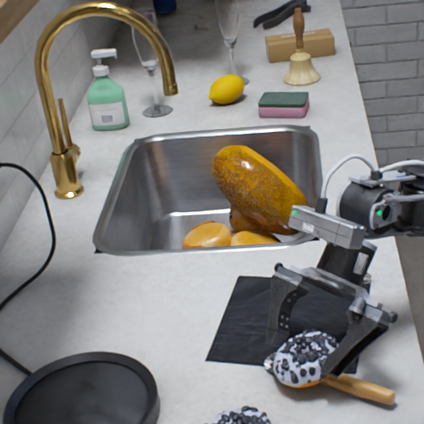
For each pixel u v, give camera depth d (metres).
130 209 1.500
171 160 1.633
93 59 1.966
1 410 0.978
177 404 0.951
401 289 1.093
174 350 1.037
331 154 1.462
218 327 1.066
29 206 1.424
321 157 1.457
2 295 1.192
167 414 0.939
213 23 2.229
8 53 1.393
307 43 1.885
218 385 0.971
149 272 1.199
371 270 1.139
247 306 1.098
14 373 1.035
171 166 1.639
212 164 1.471
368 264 0.930
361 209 0.923
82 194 1.440
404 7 2.725
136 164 1.587
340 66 1.836
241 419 0.875
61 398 0.960
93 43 1.976
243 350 1.020
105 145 1.611
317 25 2.109
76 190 1.436
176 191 1.664
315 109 1.644
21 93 1.445
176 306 1.119
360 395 0.915
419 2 2.713
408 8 2.726
